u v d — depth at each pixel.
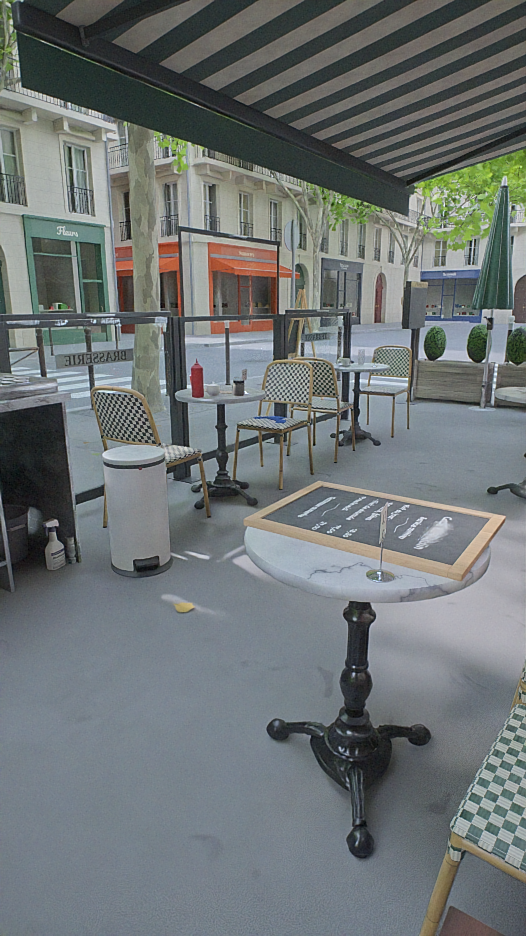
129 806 1.492
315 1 2.415
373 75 3.160
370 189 4.862
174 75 2.810
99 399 3.087
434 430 5.999
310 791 1.537
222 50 2.690
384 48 2.899
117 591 2.639
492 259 6.649
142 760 1.647
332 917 1.211
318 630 2.311
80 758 1.654
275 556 1.275
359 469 4.585
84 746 1.700
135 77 2.653
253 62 2.840
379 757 1.542
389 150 4.443
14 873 1.309
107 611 2.465
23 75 2.232
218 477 3.856
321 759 1.566
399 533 1.365
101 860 1.343
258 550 1.307
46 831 1.418
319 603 2.522
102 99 2.549
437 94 3.540
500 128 4.320
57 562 2.857
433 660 2.107
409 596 1.125
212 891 1.269
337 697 1.912
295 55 2.840
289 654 2.152
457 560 1.206
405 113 3.755
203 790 1.543
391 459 4.877
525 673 1.314
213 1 2.324
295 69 2.983
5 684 1.983
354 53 2.911
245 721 1.803
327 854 1.356
